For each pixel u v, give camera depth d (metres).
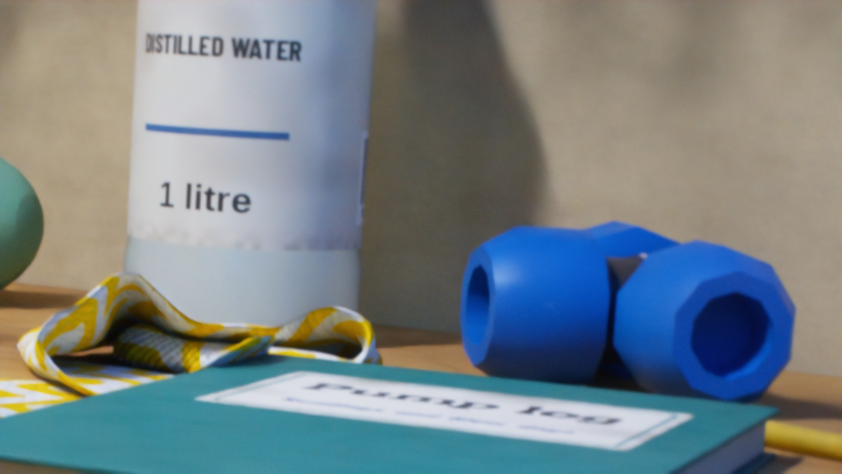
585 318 0.757
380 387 0.654
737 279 0.724
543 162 0.907
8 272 0.922
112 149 1.000
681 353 0.725
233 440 0.554
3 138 1.026
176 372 0.755
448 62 0.921
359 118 0.845
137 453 0.529
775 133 0.862
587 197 0.900
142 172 0.848
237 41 0.819
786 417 0.745
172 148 0.834
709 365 0.745
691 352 0.726
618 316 0.754
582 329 0.757
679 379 0.729
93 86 1.001
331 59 0.828
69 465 0.514
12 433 0.547
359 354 0.778
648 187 0.887
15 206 0.913
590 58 0.893
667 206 0.885
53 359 0.768
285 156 0.827
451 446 0.563
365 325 0.716
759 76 0.862
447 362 0.835
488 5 0.910
